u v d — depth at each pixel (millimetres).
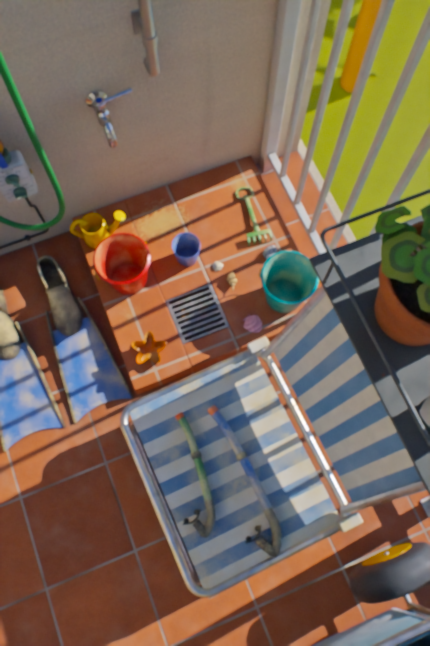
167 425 1450
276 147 1777
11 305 1741
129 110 1439
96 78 1303
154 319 1654
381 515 1535
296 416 1447
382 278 768
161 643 1435
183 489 1400
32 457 1589
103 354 1678
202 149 1712
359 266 926
